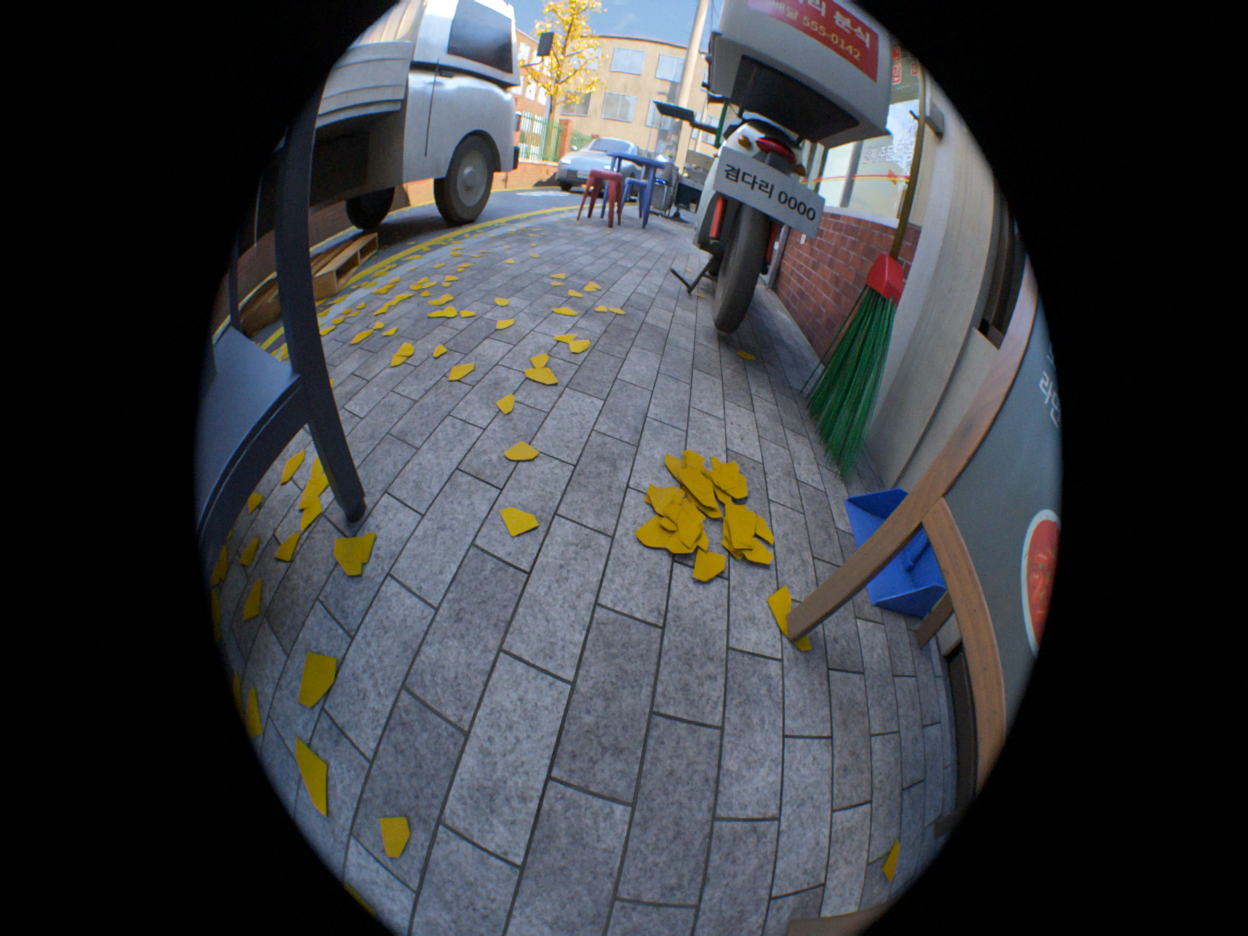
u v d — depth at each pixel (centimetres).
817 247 162.1
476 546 42.2
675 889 19.6
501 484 50.5
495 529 44.9
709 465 65.6
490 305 96.1
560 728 30.2
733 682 37.5
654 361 90.6
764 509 60.7
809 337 164.2
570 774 27.1
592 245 188.4
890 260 54.9
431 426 54.9
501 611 37.4
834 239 137.6
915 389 70.6
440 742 25.0
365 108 62.6
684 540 49.9
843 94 35.0
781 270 235.5
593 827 23.7
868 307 68.2
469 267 122.6
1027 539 9.6
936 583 42.6
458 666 31.3
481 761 25.3
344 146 81.2
